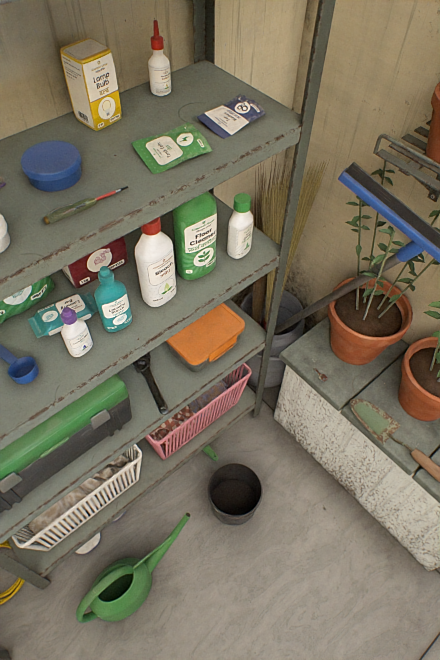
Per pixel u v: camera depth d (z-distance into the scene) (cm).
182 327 101.1
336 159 128.3
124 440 120.0
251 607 143.0
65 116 85.2
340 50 110.4
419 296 131.7
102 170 76.4
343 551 152.5
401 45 99.1
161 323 98.9
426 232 91.0
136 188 73.9
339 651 137.0
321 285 162.4
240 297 181.3
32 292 96.8
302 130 85.3
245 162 80.3
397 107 107.1
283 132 83.3
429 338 124.6
